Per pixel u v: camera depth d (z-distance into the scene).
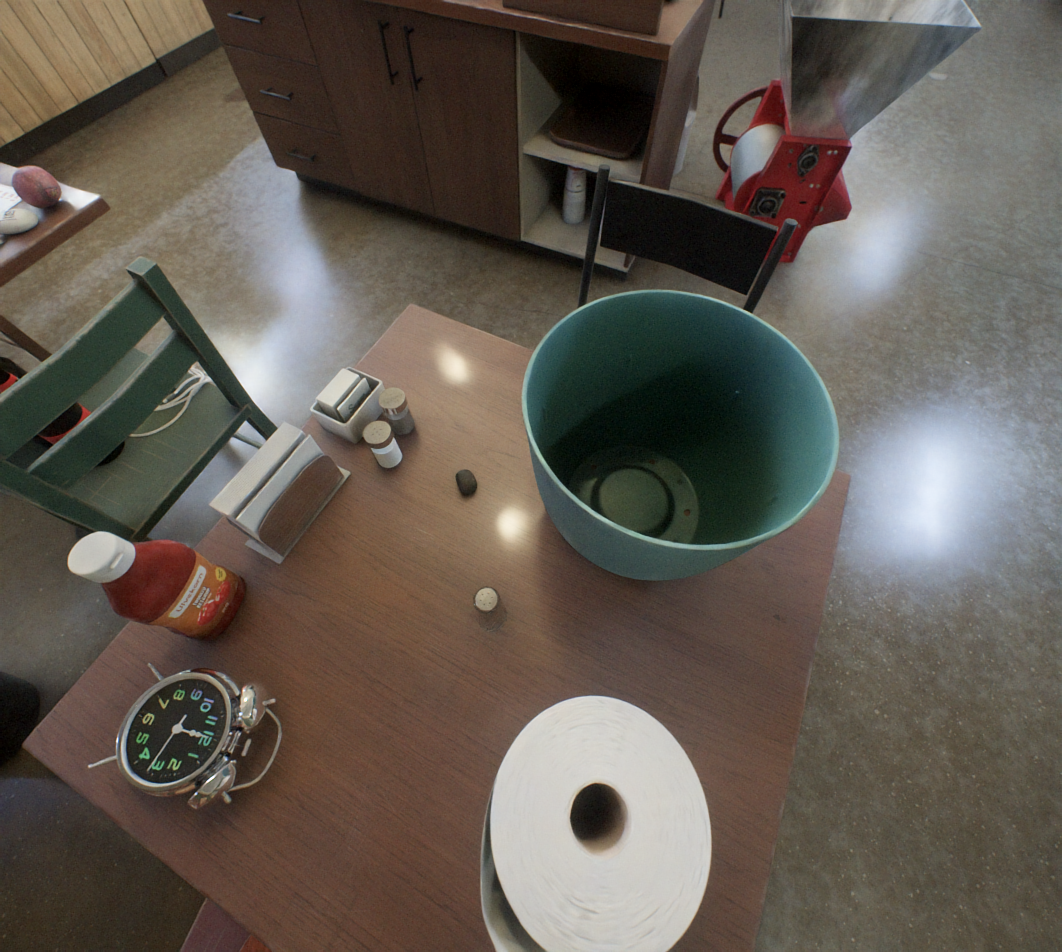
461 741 0.536
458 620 0.600
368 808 0.506
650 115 1.750
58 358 0.712
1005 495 1.509
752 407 0.582
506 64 1.461
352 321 1.881
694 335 0.581
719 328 0.559
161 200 2.266
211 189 2.308
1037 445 1.598
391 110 1.748
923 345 1.815
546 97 1.701
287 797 0.511
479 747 0.533
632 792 0.371
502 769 0.379
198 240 2.123
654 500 0.663
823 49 1.434
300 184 2.327
